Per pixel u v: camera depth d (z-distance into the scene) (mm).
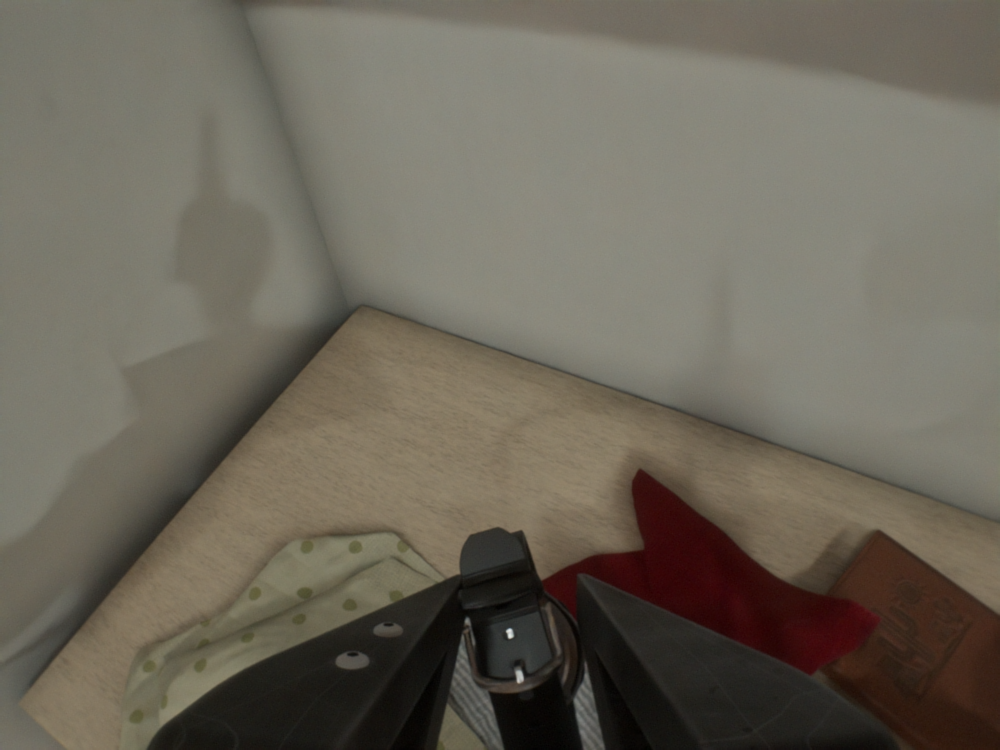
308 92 470
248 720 72
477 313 558
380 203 519
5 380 380
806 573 424
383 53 413
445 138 439
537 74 372
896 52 273
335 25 415
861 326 382
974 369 361
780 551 436
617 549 451
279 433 546
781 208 356
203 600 460
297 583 447
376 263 577
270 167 511
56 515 438
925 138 292
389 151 473
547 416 527
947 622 375
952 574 410
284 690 80
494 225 475
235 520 499
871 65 282
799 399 447
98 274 414
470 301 551
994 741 331
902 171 308
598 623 117
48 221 375
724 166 356
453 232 502
